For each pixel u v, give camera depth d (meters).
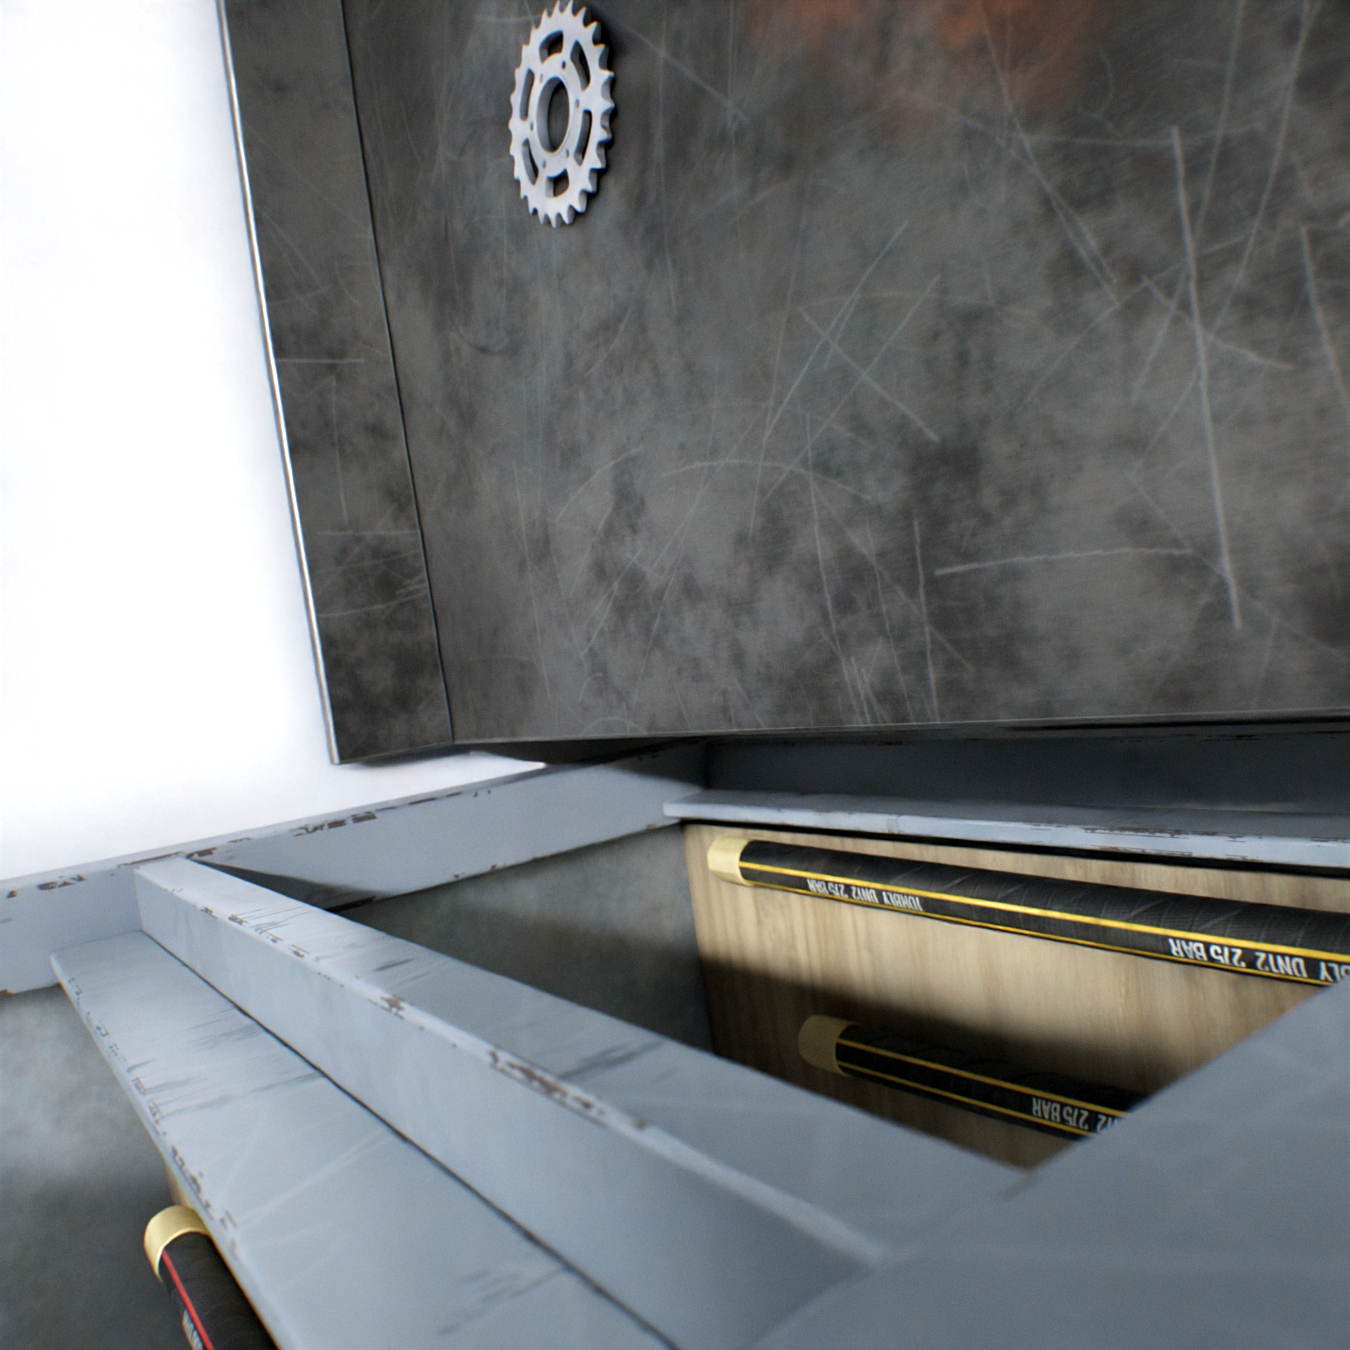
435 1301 0.142
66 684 0.482
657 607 0.392
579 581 0.435
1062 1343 0.077
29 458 0.478
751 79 0.316
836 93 0.290
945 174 0.266
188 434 0.516
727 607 0.359
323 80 0.538
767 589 0.341
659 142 0.354
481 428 0.485
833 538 0.314
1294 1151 0.097
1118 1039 0.405
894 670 0.302
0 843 0.464
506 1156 0.162
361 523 0.538
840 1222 0.102
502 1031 0.170
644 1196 0.129
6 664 0.469
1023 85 0.245
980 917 0.422
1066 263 0.243
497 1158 0.165
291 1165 0.192
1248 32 0.205
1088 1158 0.102
